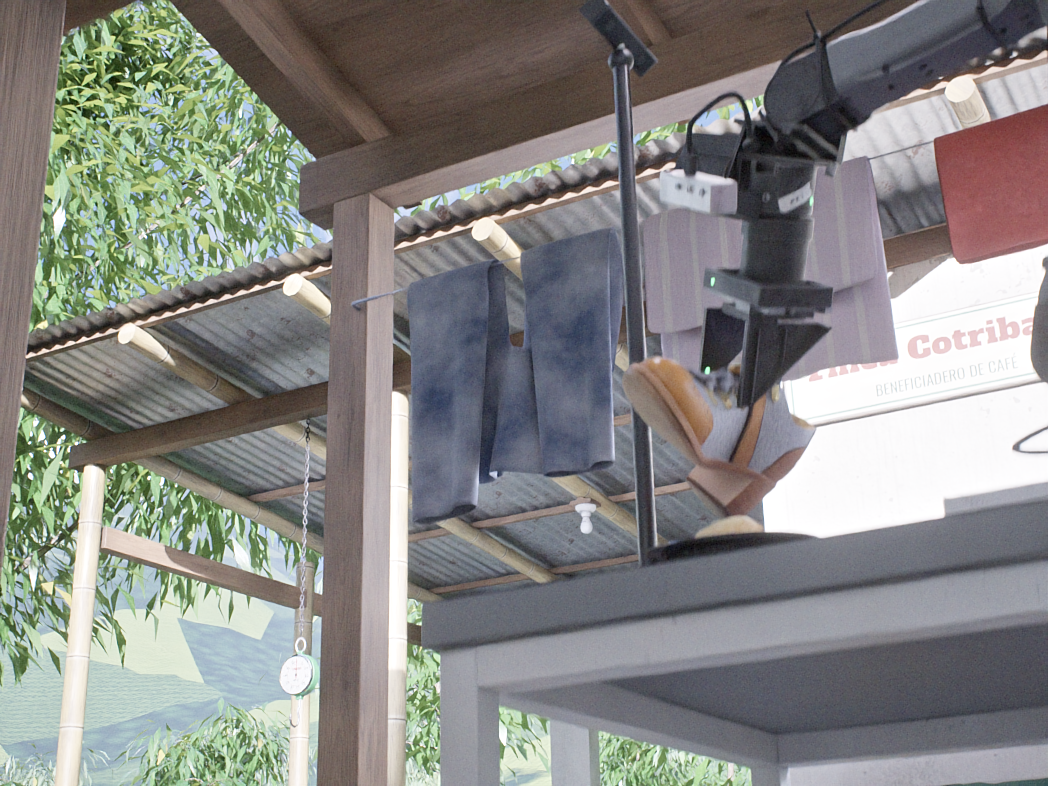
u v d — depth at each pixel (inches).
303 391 242.30
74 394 259.19
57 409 256.53
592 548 328.24
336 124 129.12
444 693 42.52
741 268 49.27
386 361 124.13
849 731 59.90
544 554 332.60
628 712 50.06
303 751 296.53
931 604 36.12
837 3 109.54
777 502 194.84
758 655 38.70
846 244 99.76
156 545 271.59
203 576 281.20
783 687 50.86
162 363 236.18
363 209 126.98
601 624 40.60
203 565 281.82
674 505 304.19
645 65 64.21
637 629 40.00
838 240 100.20
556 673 40.85
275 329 235.76
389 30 124.46
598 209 202.32
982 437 183.92
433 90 129.88
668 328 105.02
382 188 126.89
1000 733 56.88
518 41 124.16
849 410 192.95
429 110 132.02
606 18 61.02
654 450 278.18
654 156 190.95
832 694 52.50
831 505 190.96
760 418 49.70
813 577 37.47
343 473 118.77
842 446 192.79
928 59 46.02
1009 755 170.46
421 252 214.40
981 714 57.46
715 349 50.87
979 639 44.03
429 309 116.62
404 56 126.79
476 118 123.82
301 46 124.32
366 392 120.47
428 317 116.38
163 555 272.68
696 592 39.01
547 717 47.37
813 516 191.71
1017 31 45.20
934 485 185.02
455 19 122.76
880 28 46.79
